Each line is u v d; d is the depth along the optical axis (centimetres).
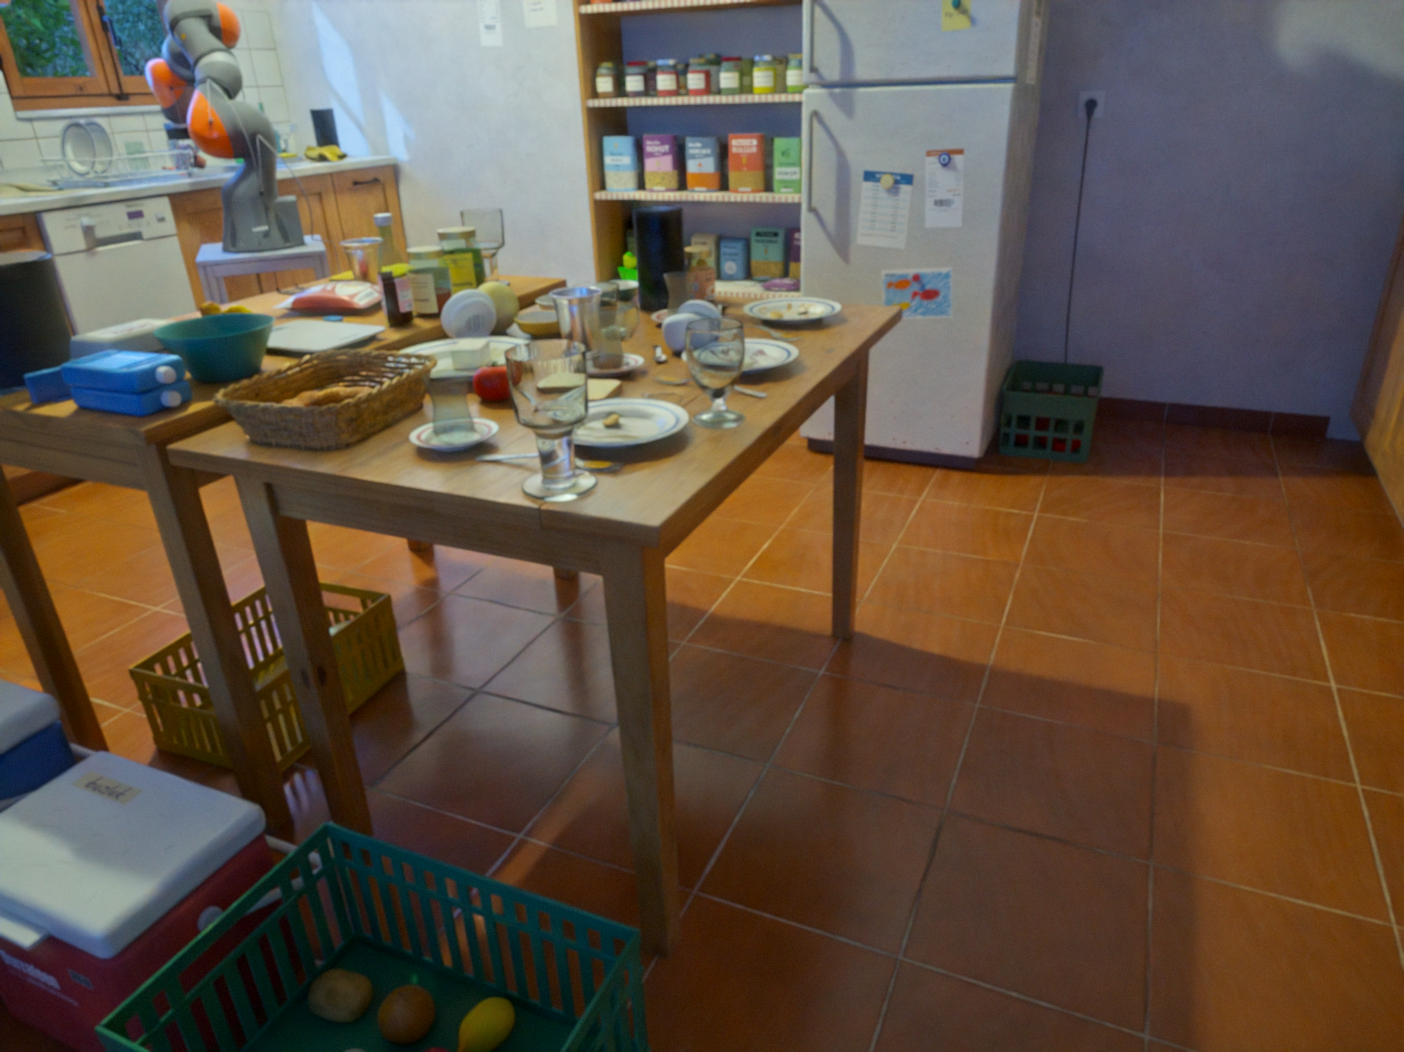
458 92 400.4
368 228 418.3
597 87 350.3
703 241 368.6
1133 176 312.9
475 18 383.9
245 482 132.6
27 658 220.3
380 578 250.7
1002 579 239.2
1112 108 307.6
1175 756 176.1
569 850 159.5
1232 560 244.3
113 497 307.9
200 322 155.3
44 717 140.3
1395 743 177.4
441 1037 128.0
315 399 136.6
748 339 162.6
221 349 144.3
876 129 271.0
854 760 178.0
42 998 125.3
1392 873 149.3
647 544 101.8
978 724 186.6
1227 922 141.8
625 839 161.4
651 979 136.1
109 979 114.1
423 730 190.7
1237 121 295.5
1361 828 158.2
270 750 162.2
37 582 169.4
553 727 190.2
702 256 193.9
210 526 284.6
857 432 194.1
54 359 153.6
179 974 121.0
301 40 421.3
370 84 416.1
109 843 123.8
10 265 144.7
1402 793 165.3
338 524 130.0
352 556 263.1
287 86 434.3
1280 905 144.3
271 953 135.1
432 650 217.7
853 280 291.3
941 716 189.3
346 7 405.6
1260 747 177.6
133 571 259.2
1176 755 176.3
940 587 236.5
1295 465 299.8
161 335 148.2
